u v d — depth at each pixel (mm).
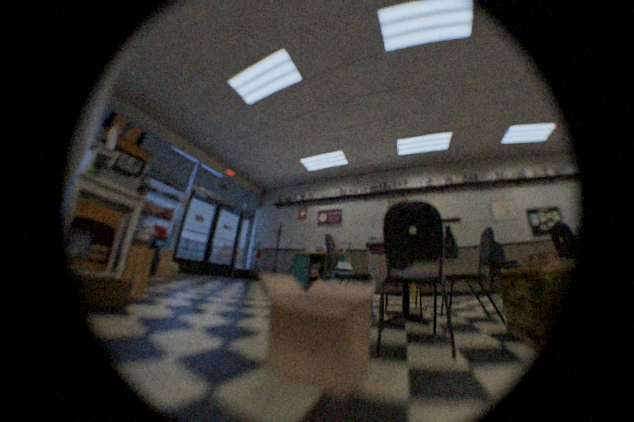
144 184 2722
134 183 1235
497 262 2534
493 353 649
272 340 697
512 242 2861
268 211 5937
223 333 936
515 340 720
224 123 3347
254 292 2806
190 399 355
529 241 2682
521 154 3186
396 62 2054
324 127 3410
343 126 3348
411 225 1026
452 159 3883
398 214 1064
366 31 1724
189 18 1462
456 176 3828
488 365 553
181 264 3552
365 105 2831
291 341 656
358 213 4586
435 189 3956
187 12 1385
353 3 1432
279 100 2837
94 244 1804
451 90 2277
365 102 2773
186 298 1588
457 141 3299
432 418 337
